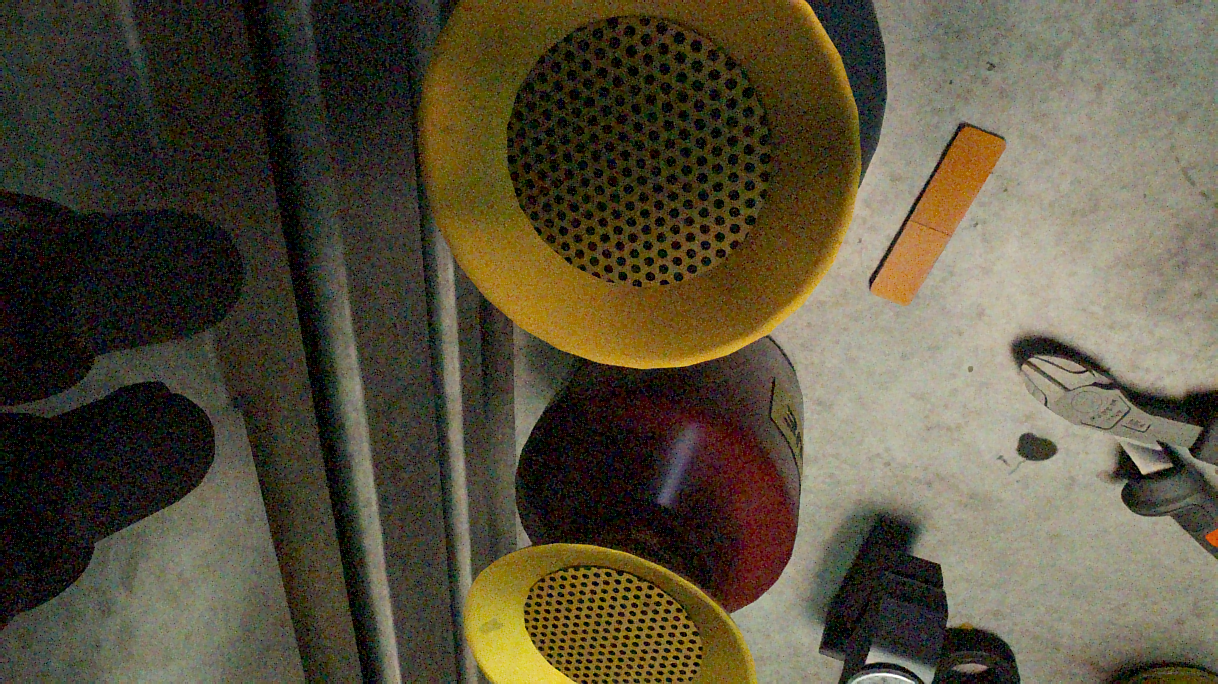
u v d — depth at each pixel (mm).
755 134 160
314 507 208
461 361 292
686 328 180
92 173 144
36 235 88
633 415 271
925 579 339
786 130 156
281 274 176
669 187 171
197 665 169
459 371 293
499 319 355
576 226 181
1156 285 291
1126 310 298
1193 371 302
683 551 261
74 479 98
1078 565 359
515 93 170
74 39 131
